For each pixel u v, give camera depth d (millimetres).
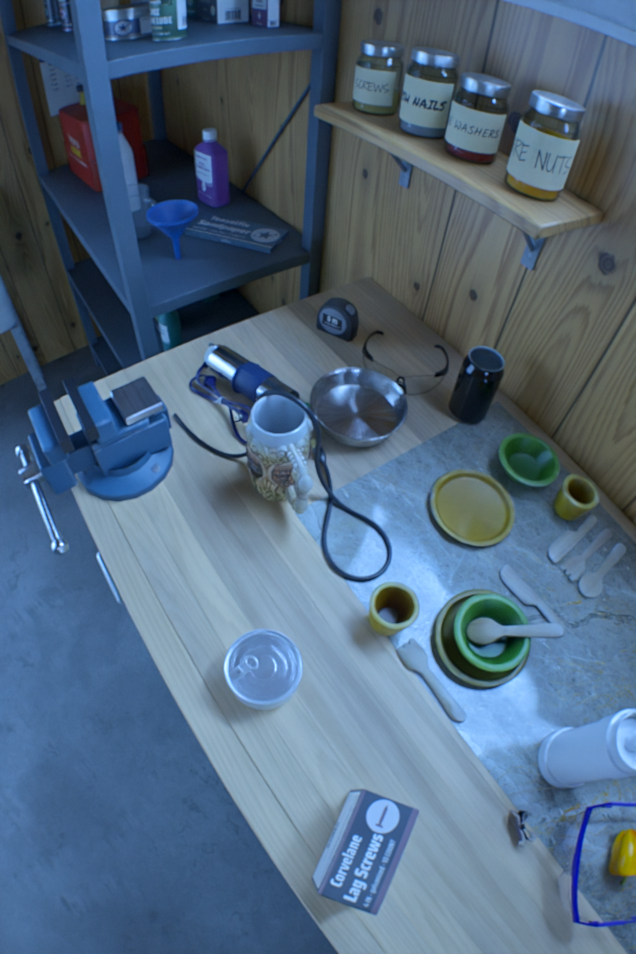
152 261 1071
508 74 528
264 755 541
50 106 1329
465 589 657
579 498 716
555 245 626
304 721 563
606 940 410
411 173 779
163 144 1480
